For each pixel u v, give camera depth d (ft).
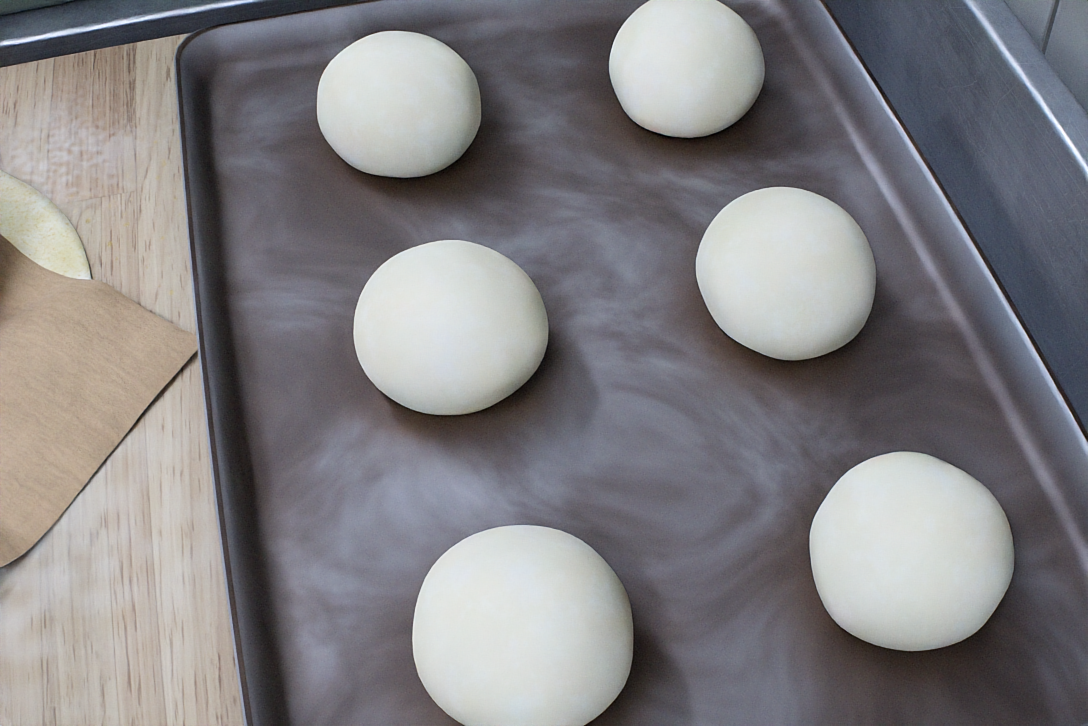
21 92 2.283
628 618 1.510
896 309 1.950
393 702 1.562
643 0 2.388
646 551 1.694
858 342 1.910
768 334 1.818
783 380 1.867
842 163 2.148
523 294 1.774
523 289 1.780
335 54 2.312
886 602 1.513
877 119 2.141
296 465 1.776
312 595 1.652
